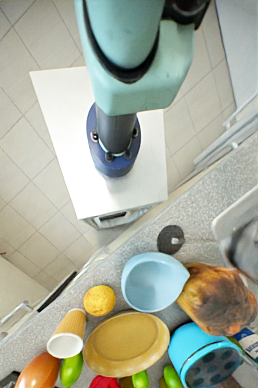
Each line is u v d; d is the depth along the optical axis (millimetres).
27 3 595
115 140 228
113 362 270
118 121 190
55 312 209
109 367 262
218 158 484
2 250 944
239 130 637
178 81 149
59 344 175
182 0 121
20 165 794
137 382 251
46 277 1080
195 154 959
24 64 656
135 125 248
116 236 1069
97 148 260
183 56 139
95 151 261
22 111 713
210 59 785
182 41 135
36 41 638
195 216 195
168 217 187
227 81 839
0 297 741
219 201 194
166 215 186
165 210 190
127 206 352
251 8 635
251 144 173
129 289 196
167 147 908
